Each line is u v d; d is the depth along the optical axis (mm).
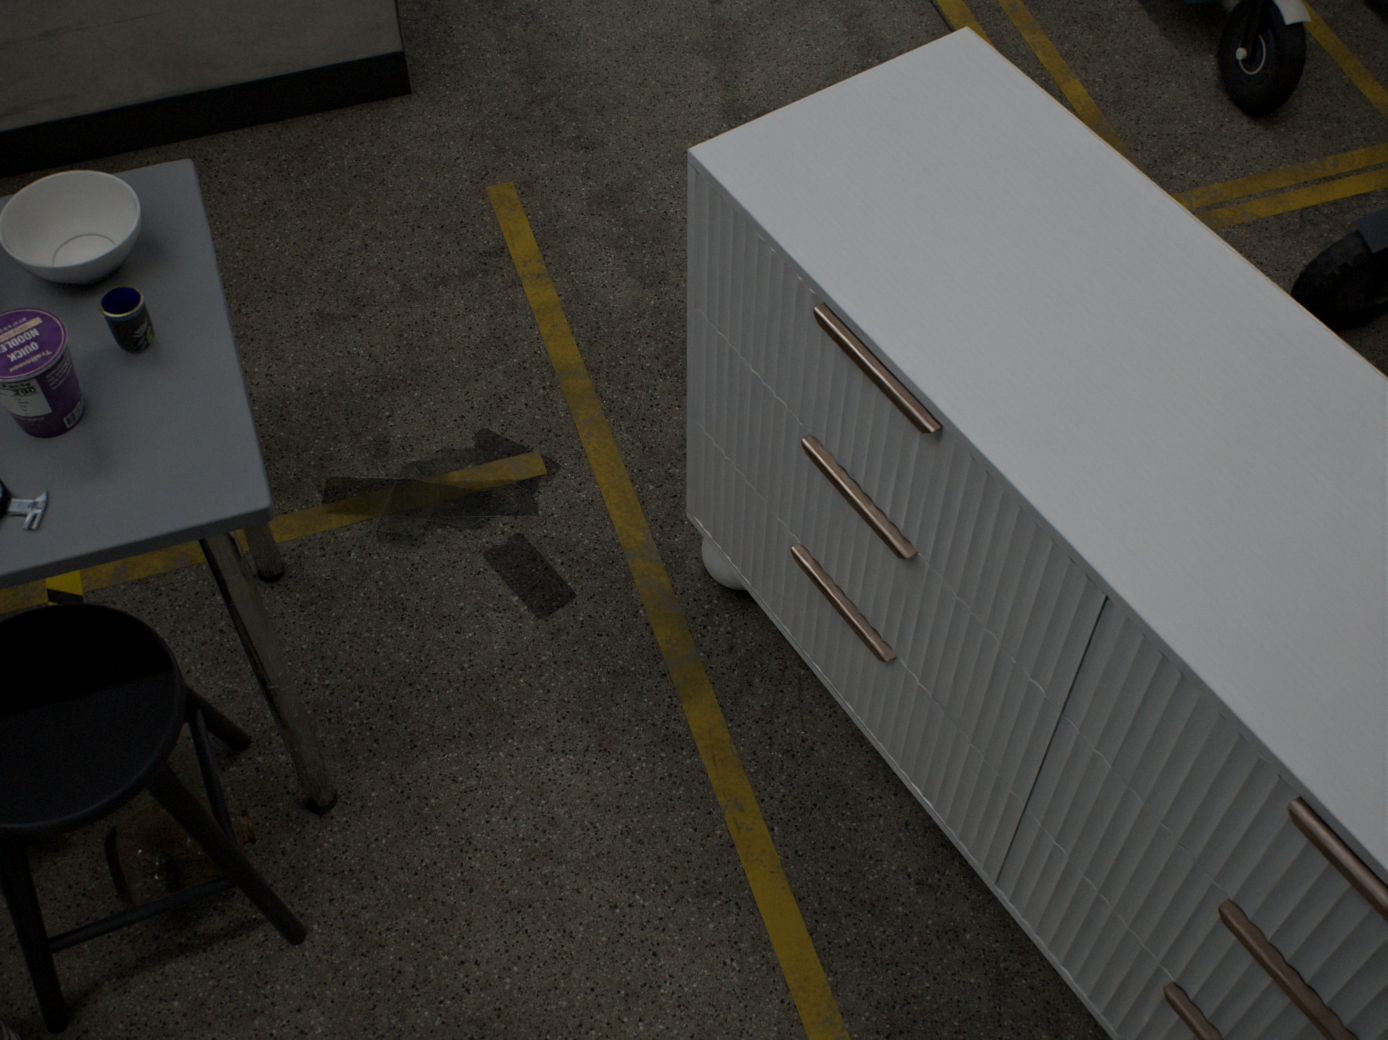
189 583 2443
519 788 2250
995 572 1653
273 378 2682
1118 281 1695
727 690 2344
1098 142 1820
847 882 2173
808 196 1765
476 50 3179
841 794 2249
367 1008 2067
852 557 1934
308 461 2581
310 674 2353
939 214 1751
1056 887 1869
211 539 1700
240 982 2086
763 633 2401
